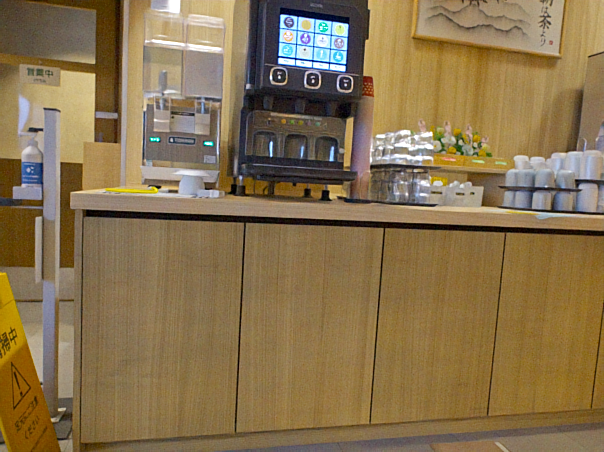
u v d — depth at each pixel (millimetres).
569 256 1685
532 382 1707
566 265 1686
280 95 1544
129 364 1368
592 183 2002
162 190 1513
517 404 1702
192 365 1411
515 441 1703
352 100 1567
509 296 1644
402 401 1591
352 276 1500
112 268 1328
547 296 1681
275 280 1442
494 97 2665
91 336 1335
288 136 1655
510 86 2681
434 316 1584
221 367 1433
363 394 1554
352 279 1501
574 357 1739
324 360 1509
